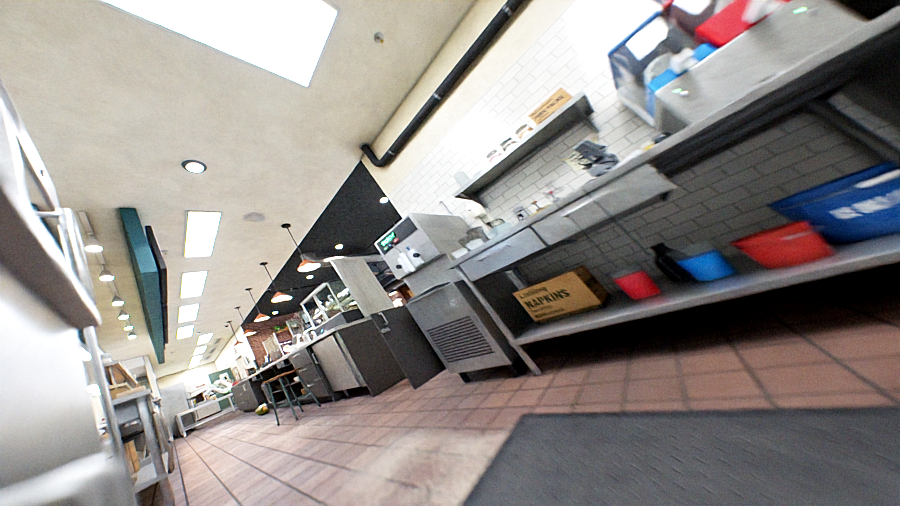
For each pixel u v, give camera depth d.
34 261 0.297
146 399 1.742
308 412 2.915
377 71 2.050
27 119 1.529
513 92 1.797
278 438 2.226
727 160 1.255
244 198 2.832
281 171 2.663
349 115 2.336
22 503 0.129
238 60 1.643
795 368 0.678
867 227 0.778
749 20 0.848
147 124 1.792
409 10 1.737
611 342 1.378
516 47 1.731
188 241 3.149
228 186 2.587
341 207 3.753
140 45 1.414
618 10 1.391
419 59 2.086
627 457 0.597
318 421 2.267
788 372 0.674
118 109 1.649
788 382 0.641
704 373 0.807
